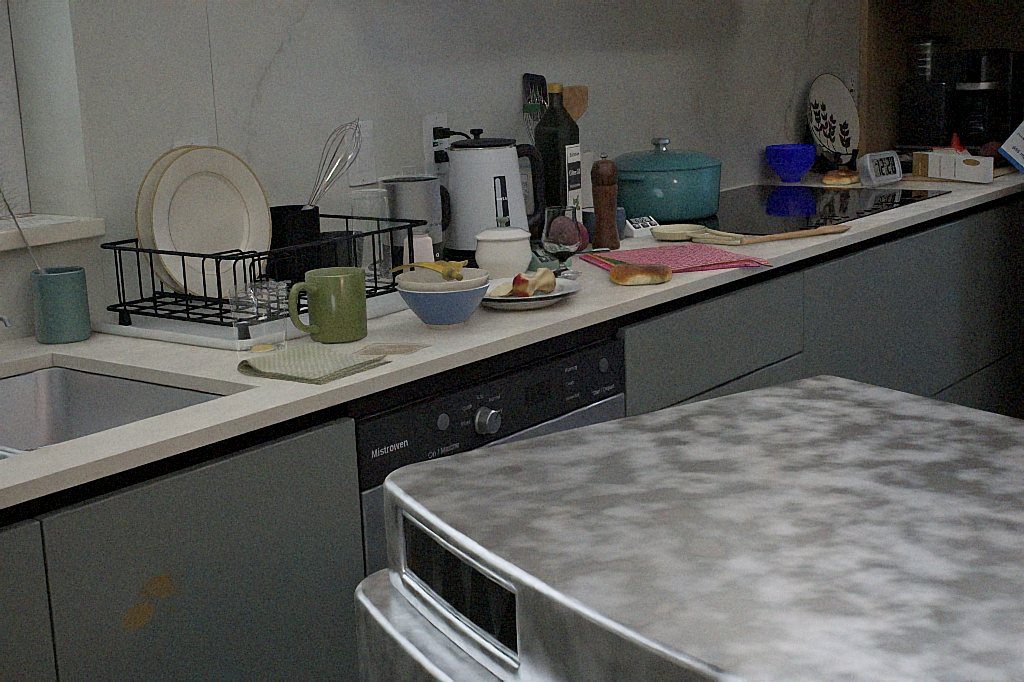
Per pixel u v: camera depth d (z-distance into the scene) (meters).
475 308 2.088
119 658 1.559
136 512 1.558
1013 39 4.440
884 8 4.311
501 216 2.496
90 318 2.244
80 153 2.213
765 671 0.825
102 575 1.531
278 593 1.736
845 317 2.897
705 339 2.472
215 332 2.120
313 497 1.766
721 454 1.243
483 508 1.127
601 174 2.743
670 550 1.021
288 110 2.524
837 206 3.250
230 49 2.411
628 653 0.890
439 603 1.128
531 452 1.272
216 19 2.382
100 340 2.111
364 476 1.834
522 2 3.006
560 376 2.148
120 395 1.968
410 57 2.755
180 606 1.619
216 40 2.386
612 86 3.290
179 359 1.961
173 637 1.615
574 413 2.186
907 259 3.110
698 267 2.495
